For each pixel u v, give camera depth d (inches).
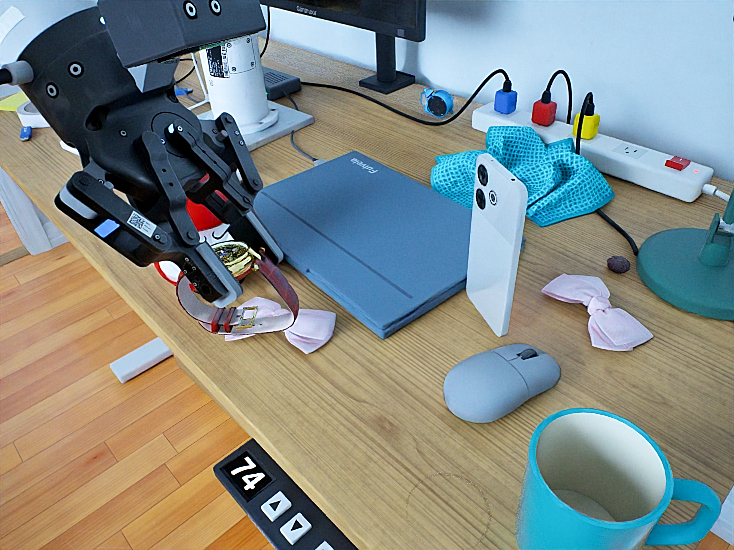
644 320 22.02
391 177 30.31
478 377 18.34
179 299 14.00
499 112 35.23
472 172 29.13
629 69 33.02
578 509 15.88
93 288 72.47
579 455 15.31
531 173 28.51
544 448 14.72
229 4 10.82
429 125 37.42
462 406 18.01
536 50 36.87
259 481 18.49
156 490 49.31
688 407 18.69
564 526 12.55
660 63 31.59
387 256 24.73
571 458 15.43
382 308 22.06
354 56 50.16
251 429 19.28
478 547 15.42
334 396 19.83
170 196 12.23
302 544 16.80
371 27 35.19
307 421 19.04
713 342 20.92
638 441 13.79
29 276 75.24
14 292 72.64
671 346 20.87
